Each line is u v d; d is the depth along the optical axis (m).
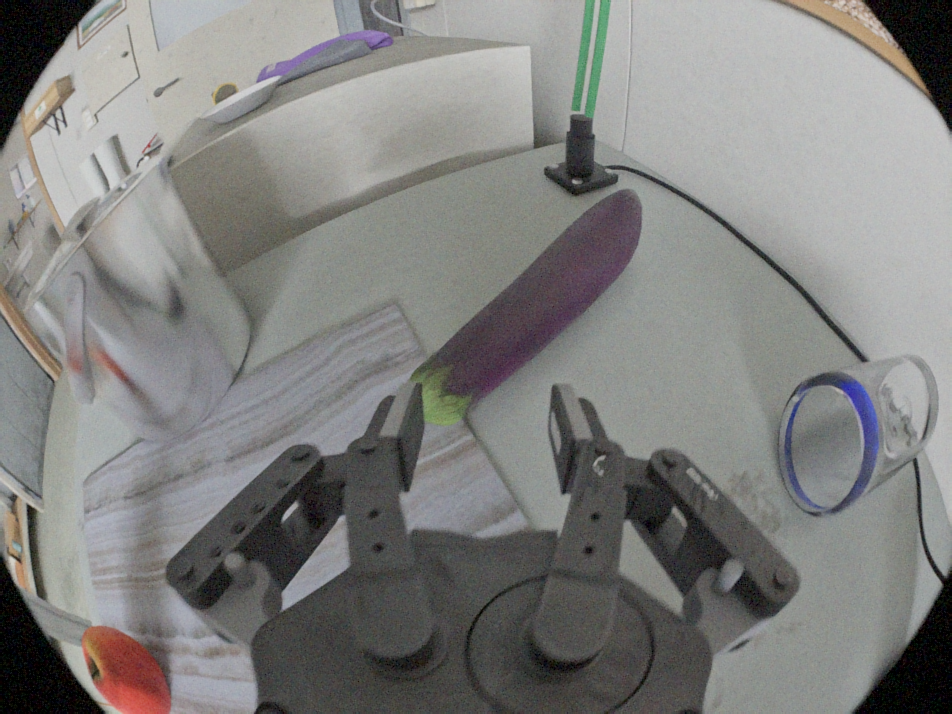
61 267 0.088
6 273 0.833
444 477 0.184
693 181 0.322
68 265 0.092
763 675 0.091
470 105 0.372
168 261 0.159
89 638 0.055
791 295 0.237
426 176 0.418
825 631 0.091
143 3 0.384
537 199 0.324
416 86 0.327
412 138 0.372
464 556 0.067
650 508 0.091
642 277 0.257
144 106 0.894
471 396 0.178
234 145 0.272
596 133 0.411
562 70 0.389
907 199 0.104
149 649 0.105
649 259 0.268
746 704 0.082
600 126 0.397
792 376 0.195
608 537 0.063
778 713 0.067
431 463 0.189
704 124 0.268
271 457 0.195
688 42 0.218
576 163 0.315
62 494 0.820
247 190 0.314
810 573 0.119
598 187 0.326
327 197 0.373
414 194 0.348
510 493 0.178
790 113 0.176
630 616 0.051
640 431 0.190
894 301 0.152
